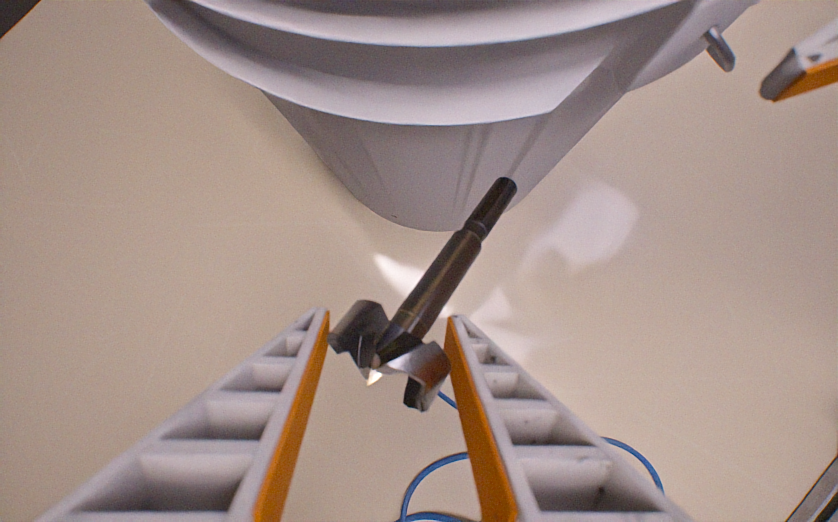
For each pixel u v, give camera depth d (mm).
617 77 119
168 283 401
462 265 115
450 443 357
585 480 64
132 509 56
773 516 329
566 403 355
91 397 388
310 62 118
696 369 351
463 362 88
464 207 285
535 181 290
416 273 384
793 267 358
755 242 364
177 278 401
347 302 384
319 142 211
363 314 92
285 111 191
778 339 350
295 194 406
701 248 367
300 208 403
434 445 357
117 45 451
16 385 396
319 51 110
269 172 412
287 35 107
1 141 443
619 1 83
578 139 227
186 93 434
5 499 379
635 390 352
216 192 413
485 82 116
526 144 177
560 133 179
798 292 355
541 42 101
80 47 455
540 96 119
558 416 74
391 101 122
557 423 74
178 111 432
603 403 352
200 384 382
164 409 381
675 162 382
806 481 331
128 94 440
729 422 342
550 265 375
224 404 68
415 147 168
